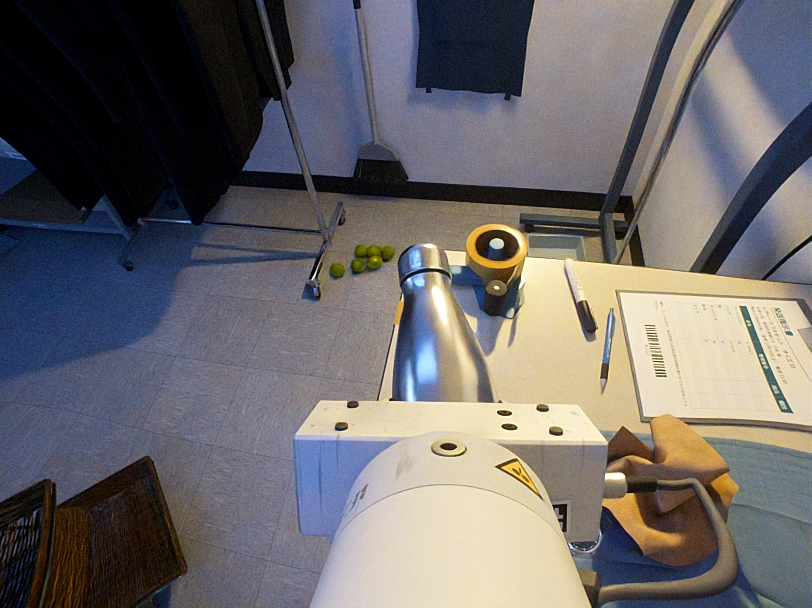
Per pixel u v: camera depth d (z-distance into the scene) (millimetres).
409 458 143
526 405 220
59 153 1425
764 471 552
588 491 183
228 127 1211
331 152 2083
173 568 1211
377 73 1730
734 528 517
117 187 1573
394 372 288
